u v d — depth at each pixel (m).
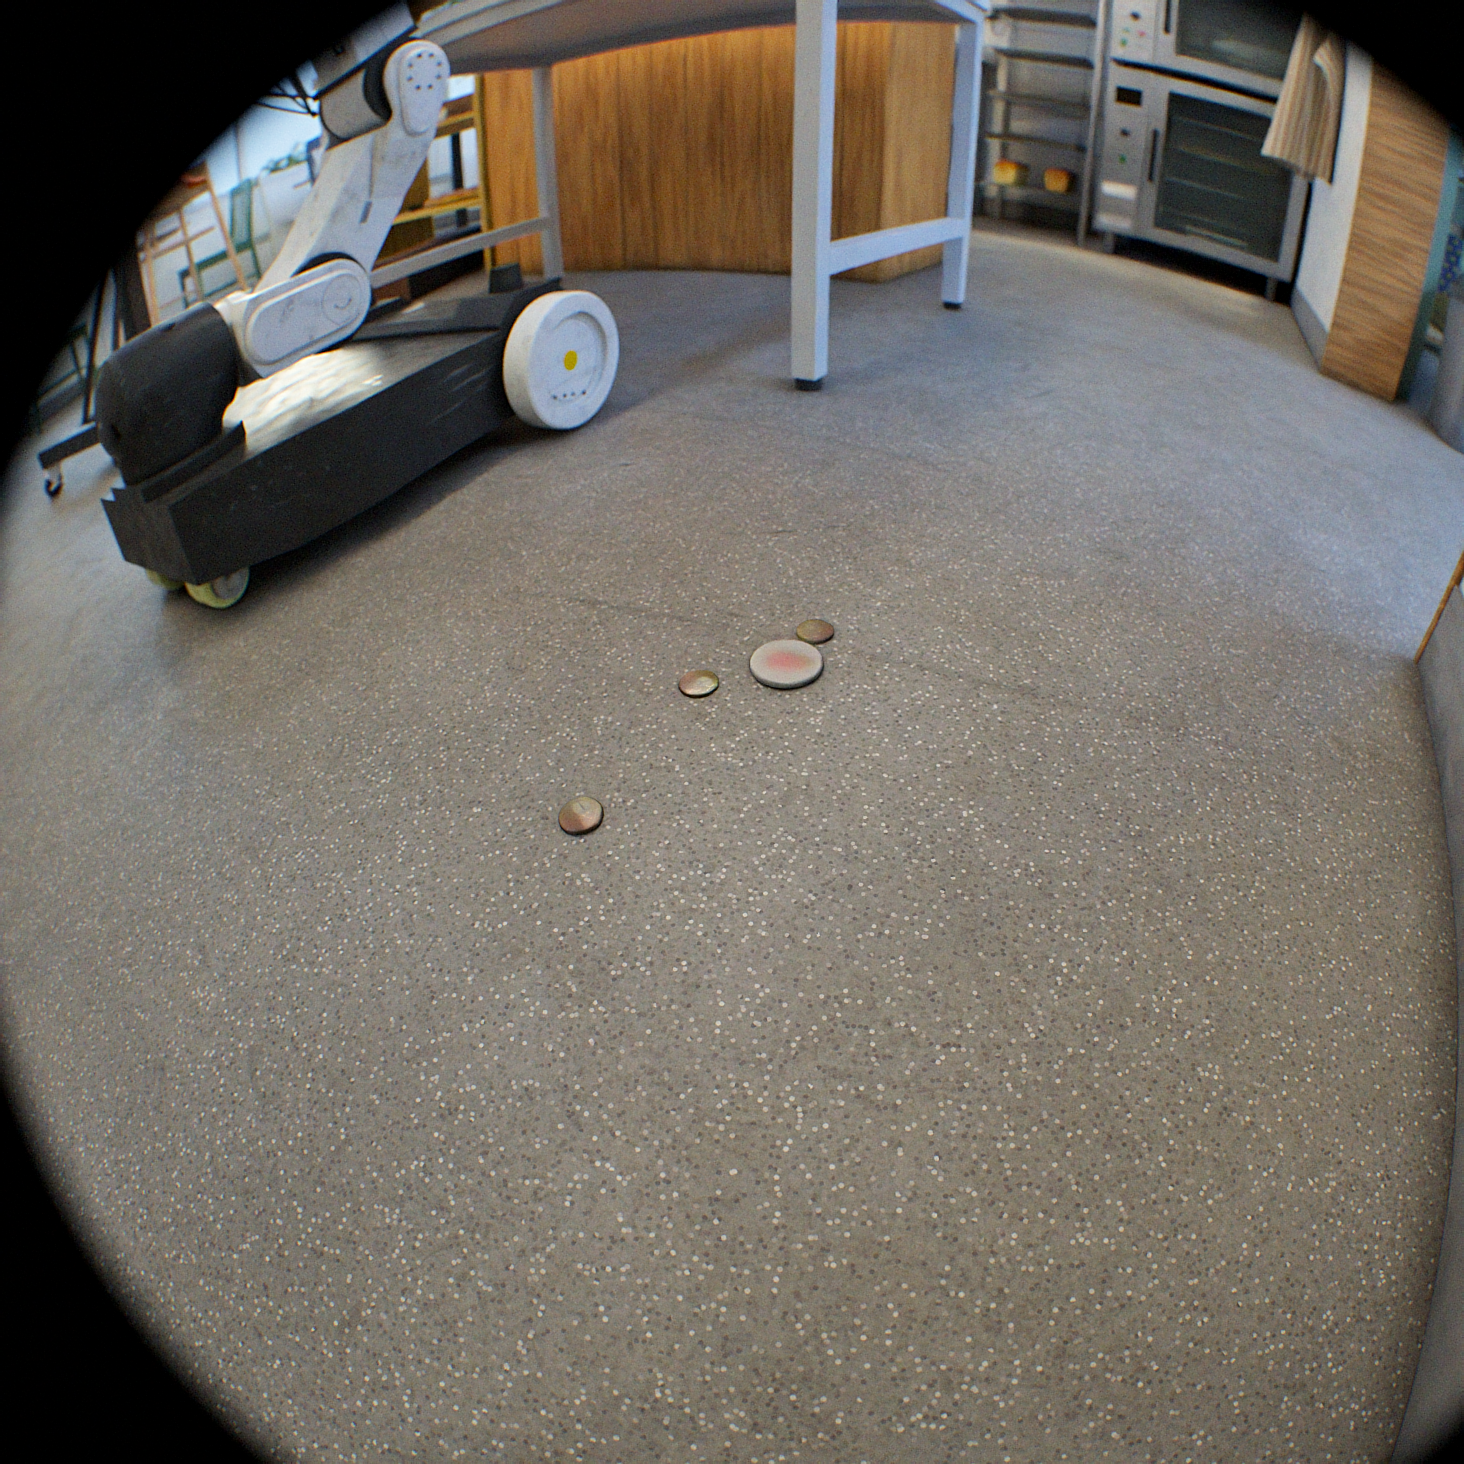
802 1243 0.343
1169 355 1.418
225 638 0.675
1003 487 0.876
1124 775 0.564
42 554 0.938
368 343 0.911
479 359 0.837
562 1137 0.373
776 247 1.715
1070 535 0.805
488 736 0.575
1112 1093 0.399
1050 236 2.783
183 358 0.543
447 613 0.688
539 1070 0.399
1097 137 2.665
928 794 0.546
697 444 0.942
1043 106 2.649
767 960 0.455
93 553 0.888
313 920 0.451
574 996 0.432
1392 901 0.485
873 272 1.675
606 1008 0.428
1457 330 1.222
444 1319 0.294
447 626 0.673
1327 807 0.547
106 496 0.629
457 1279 0.310
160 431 0.559
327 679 0.623
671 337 1.319
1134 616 0.705
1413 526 0.952
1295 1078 0.397
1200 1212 0.347
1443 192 1.104
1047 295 1.736
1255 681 0.649
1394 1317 0.284
